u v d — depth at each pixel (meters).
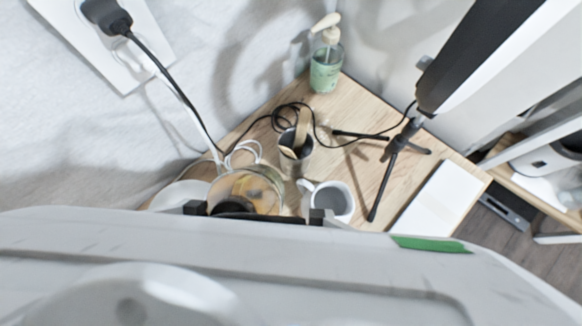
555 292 0.063
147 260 0.076
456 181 0.463
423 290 0.067
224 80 0.415
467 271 0.075
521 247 1.212
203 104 0.417
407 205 0.462
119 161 0.368
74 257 0.078
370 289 0.069
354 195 0.472
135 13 0.219
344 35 0.541
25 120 0.249
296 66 0.554
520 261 1.189
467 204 0.446
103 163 0.350
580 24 0.292
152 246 0.083
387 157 0.432
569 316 0.053
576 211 1.060
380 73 0.542
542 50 0.328
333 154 0.506
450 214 0.440
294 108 0.541
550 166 1.020
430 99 0.154
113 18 0.184
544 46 0.324
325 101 0.556
